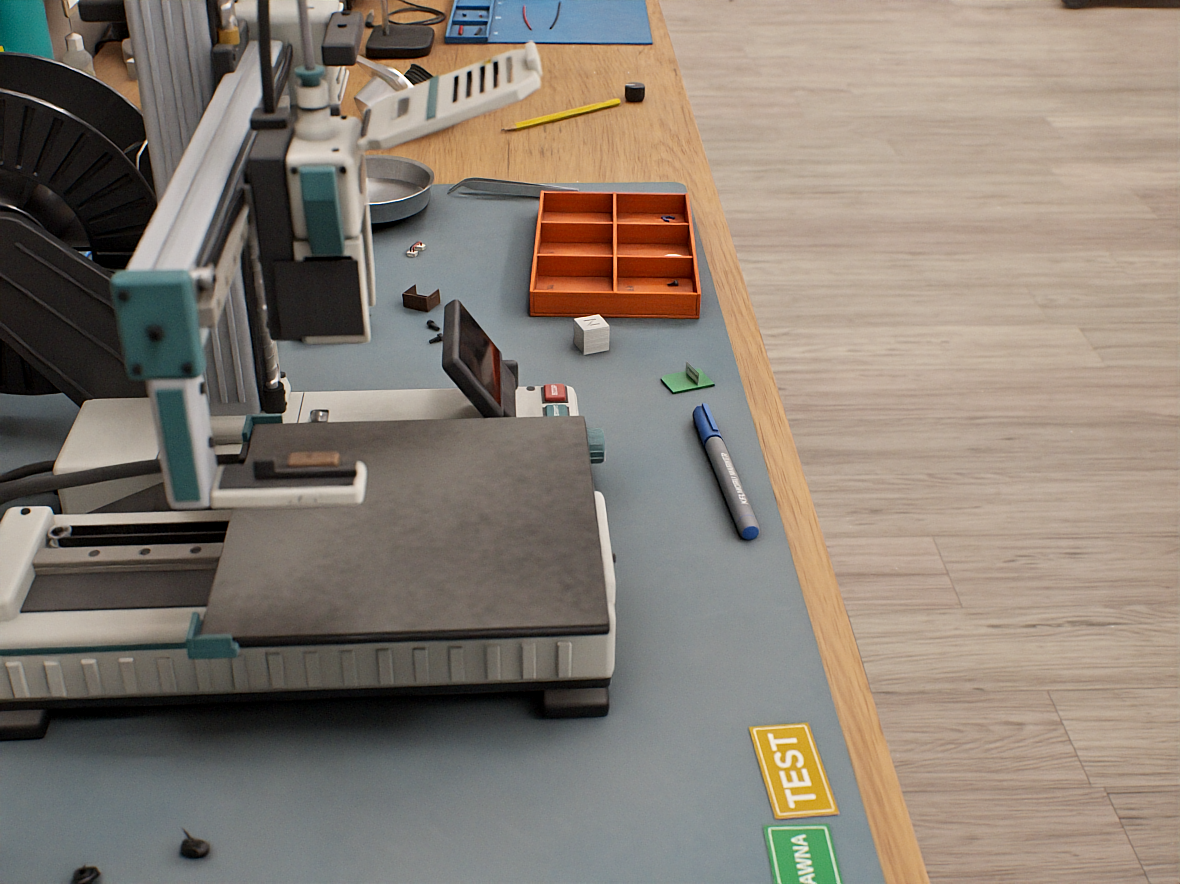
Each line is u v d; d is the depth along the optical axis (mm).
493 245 1183
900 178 3761
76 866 617
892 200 3630
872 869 621
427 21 1747
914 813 1845
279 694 691
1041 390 2799
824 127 4095
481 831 637
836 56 4690
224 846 628
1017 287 3199
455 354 783
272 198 581
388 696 698
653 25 1760
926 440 2633
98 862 619
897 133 4060
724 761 676
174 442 529
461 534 686
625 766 673
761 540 830
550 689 702
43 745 680
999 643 2138
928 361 2896
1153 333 3014
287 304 605
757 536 833
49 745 680
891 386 2805
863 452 2595
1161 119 4192
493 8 1801
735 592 788
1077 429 2674
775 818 645
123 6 723
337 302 606
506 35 1705
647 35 1712
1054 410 2733
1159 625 2180
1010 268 3286
